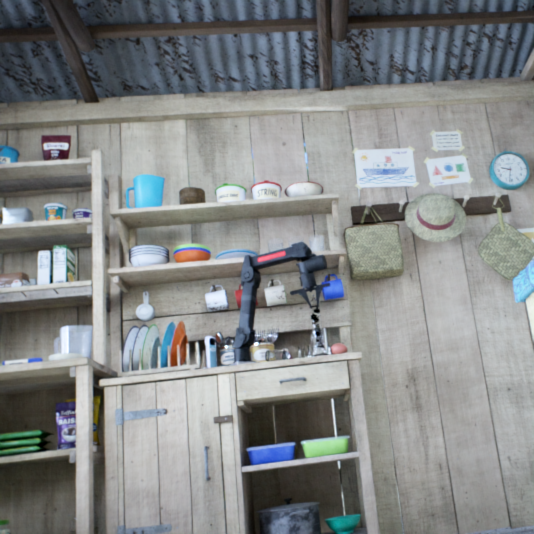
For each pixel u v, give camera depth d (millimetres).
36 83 3062
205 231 2978
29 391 2673
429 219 2954
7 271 2827
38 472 2609
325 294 2743
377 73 3326
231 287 2802
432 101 3257
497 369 2935
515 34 3253
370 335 2917
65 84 3080
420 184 3163
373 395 2841
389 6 3004
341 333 2814
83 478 2196
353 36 3119
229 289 2799
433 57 3288
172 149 3077
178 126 3115
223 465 2307
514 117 3331
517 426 2869
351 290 2969
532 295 1625
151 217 2760
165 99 3091
